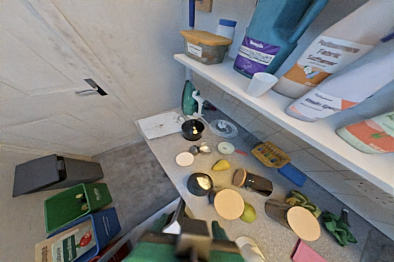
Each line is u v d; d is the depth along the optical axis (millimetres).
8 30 391
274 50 260
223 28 362
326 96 180
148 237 106
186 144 590
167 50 663
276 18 225
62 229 726
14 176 720
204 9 438
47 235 709
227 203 337
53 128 776
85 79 618
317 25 263
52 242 686
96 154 1306
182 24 589
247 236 380
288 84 276
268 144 588
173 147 571
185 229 100
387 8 146
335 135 223
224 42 325
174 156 540
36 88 554
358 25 165
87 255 727
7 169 751
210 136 642
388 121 164
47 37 440
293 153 529
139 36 543
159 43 611
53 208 807
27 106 597
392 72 132
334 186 467
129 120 1087
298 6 217
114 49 539
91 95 711
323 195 494
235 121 738
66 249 705
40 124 710
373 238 411
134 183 1167
